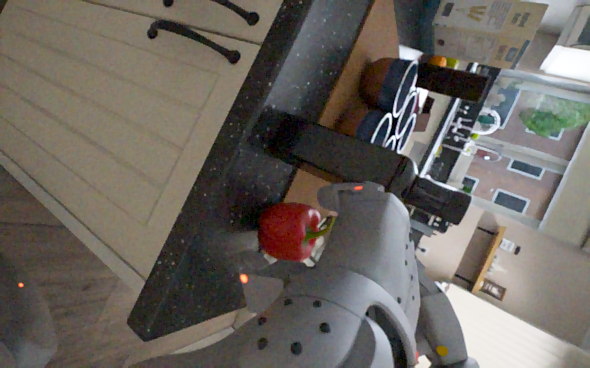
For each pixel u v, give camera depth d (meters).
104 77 0.446
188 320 0.346
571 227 2.327
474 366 0.315
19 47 0.574
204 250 0.317
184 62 0.385
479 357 2.107
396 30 0.528
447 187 0.273
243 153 0.306
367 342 0.087
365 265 0.129
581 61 2.325
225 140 0.307
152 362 0.088
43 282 1.112
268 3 0.348
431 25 0.623
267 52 0.309
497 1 0.571
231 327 2.696
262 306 0.173
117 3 0.472
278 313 0.097
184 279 0.308
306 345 0.082
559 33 2.614
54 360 1.287
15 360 0.411
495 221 2.543
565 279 2.293
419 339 0.342
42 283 1.110
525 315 2.343
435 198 0.269
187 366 0.088
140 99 0.403
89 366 1.469
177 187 0.346
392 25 0.502
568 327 2.232
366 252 0.134
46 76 0.517
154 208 0.356
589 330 2.186
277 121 0.335
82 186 0.415
